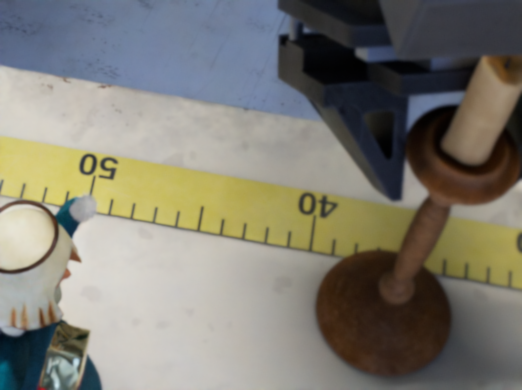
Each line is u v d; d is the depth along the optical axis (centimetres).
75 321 58.1
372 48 43.4
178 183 61.3
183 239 60.1
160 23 88.7
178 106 63.5
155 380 56.8
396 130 46.4
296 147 62.4
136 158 62.1
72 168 61.7
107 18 88.9
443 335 57.4
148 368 57.1
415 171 46.1
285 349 57.5
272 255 59.7
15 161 61.8
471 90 43.0
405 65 44.3
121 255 59.7
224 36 88.3
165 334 57.8
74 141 62.5
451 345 57.6
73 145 62.4
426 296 57.5
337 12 44.3
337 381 56.8
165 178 61.4
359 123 46.0
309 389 56.6
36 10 89.2
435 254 59.6
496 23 33.8
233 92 86.1
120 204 60.8
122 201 60.8
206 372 57.0
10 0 89.6
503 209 60.9
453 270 59.3
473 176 45.2
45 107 63.4
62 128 62.8
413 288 55.7
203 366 57.1
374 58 43.5
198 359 57.3
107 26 88.6
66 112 63.3
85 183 61.3
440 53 34.7
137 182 61.3
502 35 34.3
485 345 57.6
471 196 45.5
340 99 45.6
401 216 60.6
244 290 58.9
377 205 60.8
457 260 59.5
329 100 45.5
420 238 51.0
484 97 42.4
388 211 60.7
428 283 58.1
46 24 88.6
